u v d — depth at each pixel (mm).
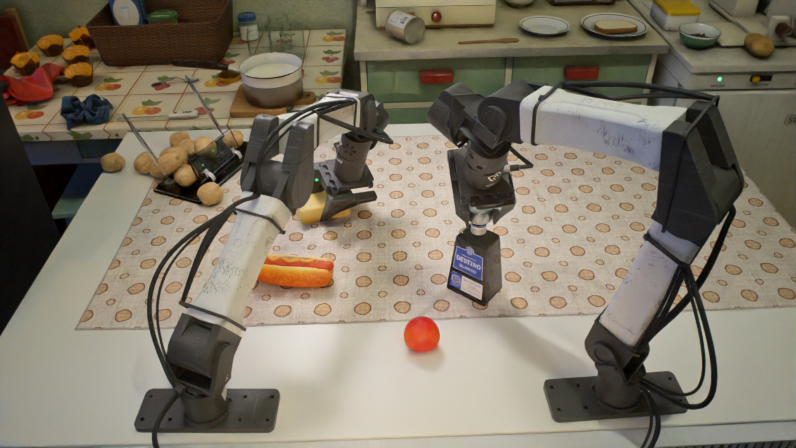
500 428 902
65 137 1657
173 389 951
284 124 907
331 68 1925
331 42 2091
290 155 926
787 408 918
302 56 2002
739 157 1847
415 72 1814
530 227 1270
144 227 1288
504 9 2000
